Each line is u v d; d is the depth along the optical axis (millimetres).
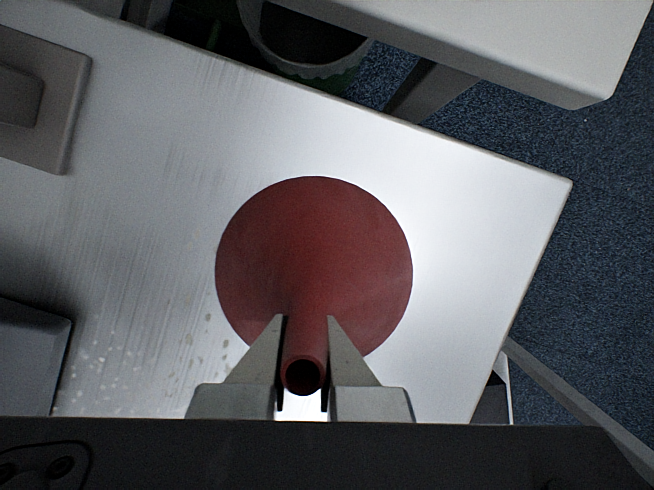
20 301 193
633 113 1035
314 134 179
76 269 190
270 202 171
